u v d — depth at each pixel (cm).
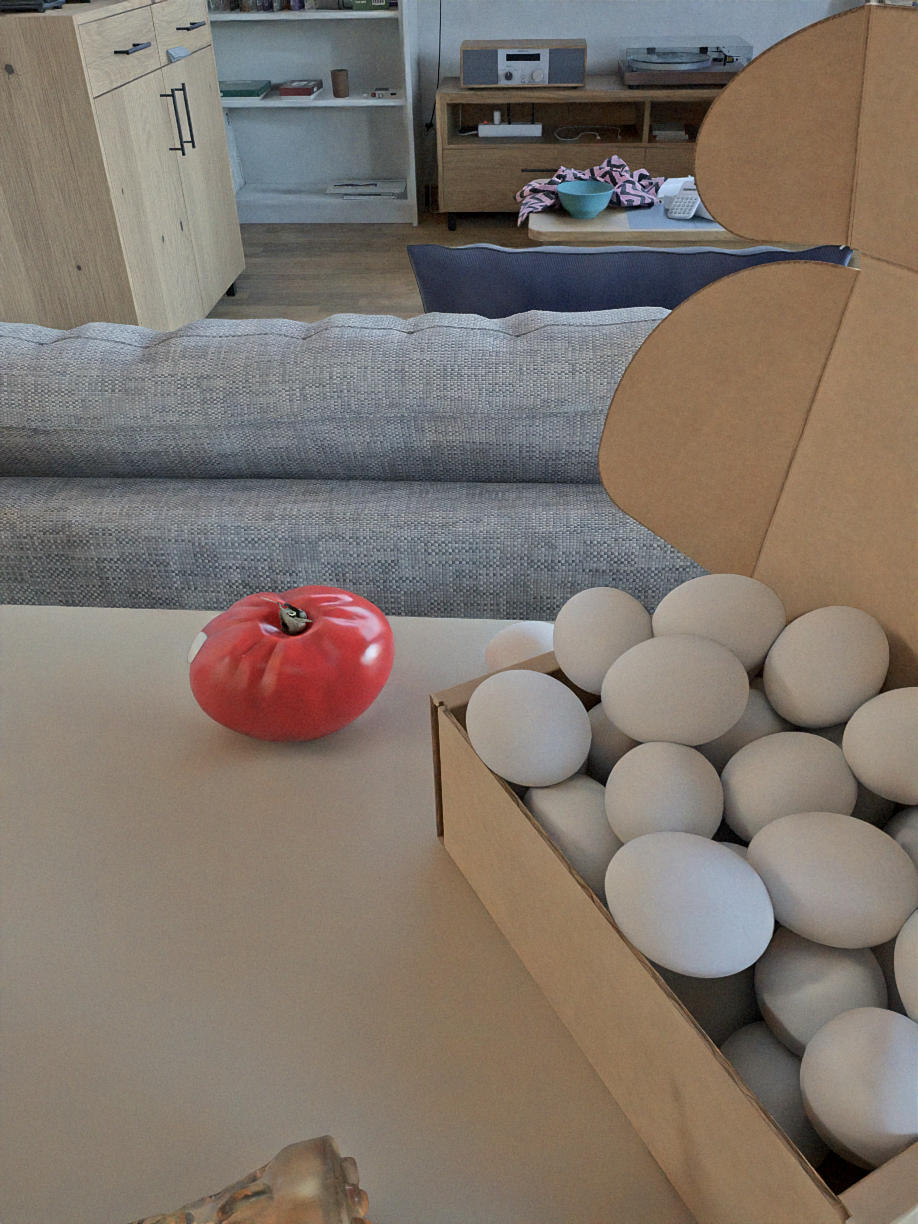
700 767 36.6
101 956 43.7
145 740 54.9
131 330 89.4
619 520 80.2
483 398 79.0
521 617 84.8
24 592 86.6
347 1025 40.8
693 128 395.0
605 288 99.8
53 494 85.2
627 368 46.8
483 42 370.7
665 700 37.0
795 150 39.6
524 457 83.5
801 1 380.3
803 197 40.6
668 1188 35.4
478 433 81.4
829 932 32.7
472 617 85.2
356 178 423.8
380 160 419.0
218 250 308.0
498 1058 39.5
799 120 38.9
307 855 48.1
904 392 39.5
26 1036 40.6
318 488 84.9
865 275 40.4
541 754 37.2
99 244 236.0
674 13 385.1
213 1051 40.0
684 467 47.2
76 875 47.3
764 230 42.1
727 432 45.7
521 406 79.1
